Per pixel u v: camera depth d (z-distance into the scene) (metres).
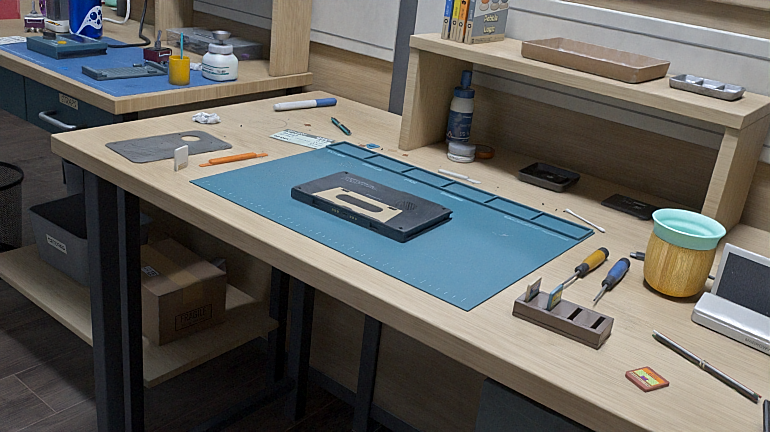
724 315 0.739
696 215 0.821
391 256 0.819
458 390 1.477
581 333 0.692
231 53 1.350
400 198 0.943
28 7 2.063
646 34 1.074
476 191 1.041
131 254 1.298
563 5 1.142
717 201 0.901
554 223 0.962
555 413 0.648
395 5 1.337
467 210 0.971
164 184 0.944
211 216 0.876
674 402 0.623
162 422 1.648
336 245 0.829
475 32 1.097
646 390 0.631
